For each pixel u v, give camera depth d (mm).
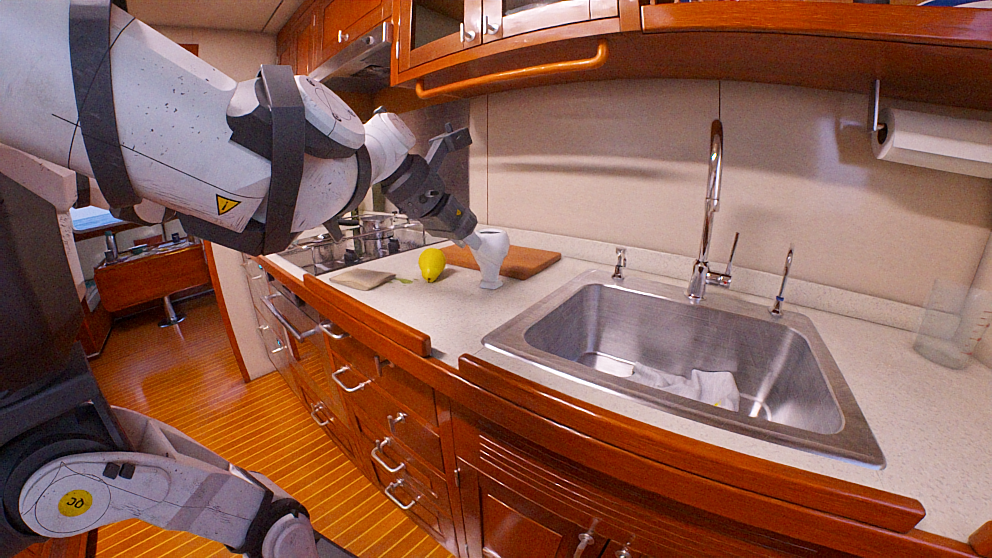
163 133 97
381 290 663
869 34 198
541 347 559
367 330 501
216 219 149
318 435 1272
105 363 1389
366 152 262
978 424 142
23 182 91
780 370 464
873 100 300
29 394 110
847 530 127
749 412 476
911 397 219
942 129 218
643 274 768
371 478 952
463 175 1091
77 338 1258
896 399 225
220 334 2055
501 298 627
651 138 698
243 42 1148
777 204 548
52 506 100
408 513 837
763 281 595
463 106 1013
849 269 461
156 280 1799
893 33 177
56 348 125
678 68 540
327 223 577
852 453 182
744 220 608
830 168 448
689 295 605
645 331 652
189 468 243
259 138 140
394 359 468
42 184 104
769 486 174
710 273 574
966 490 98
